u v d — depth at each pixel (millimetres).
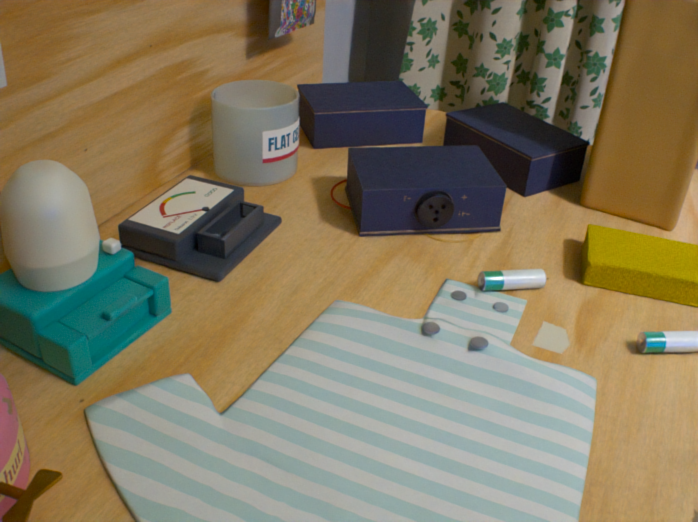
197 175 655
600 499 359
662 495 362
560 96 891
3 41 426
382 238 576
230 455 367
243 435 380
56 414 388
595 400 420
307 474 360
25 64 448
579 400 413
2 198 398
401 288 517
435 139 761
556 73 856
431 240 578
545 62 851
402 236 580
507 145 652
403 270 537
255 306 488
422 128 739
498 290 521
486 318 489
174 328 462
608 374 446
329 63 966
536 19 862
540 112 884
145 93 574
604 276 524
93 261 432
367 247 563
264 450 371
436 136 768
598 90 845
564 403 409
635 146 595
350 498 348
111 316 415
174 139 630
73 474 353
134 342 447
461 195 568
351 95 739
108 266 448
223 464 361
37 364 420
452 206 564
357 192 580
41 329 405
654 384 439
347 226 589
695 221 636
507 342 467
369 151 613
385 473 363
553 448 383
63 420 385
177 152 640
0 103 438
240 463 363
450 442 384
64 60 480
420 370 431
